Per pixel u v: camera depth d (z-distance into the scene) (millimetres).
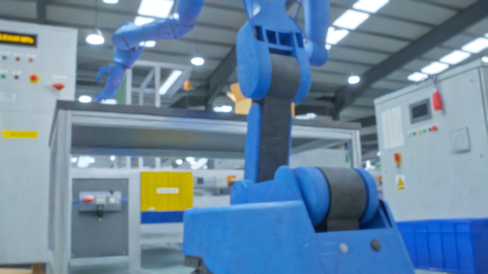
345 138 2040
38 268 1610
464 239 2193
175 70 4723
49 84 2651
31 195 2516
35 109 2624
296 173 1114
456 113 2785
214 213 1222
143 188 3182
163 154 2405
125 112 1572
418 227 2477
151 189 3205
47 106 2656
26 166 2531
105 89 1803
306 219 1009
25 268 2452
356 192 1088
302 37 1467
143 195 3173
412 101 3146
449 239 2278
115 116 1563
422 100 3050
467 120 2706
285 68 1376
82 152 2212
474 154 2650
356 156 2050
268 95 1388
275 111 1408
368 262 1023
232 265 1087
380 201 1198
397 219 3243
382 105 3442
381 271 1027
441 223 2330
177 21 1601
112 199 3011
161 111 1635
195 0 1527
